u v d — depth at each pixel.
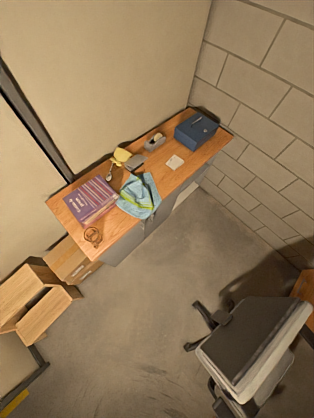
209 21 0.835
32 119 0.555
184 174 0.977
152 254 1.549
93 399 1.084
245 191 1.448
